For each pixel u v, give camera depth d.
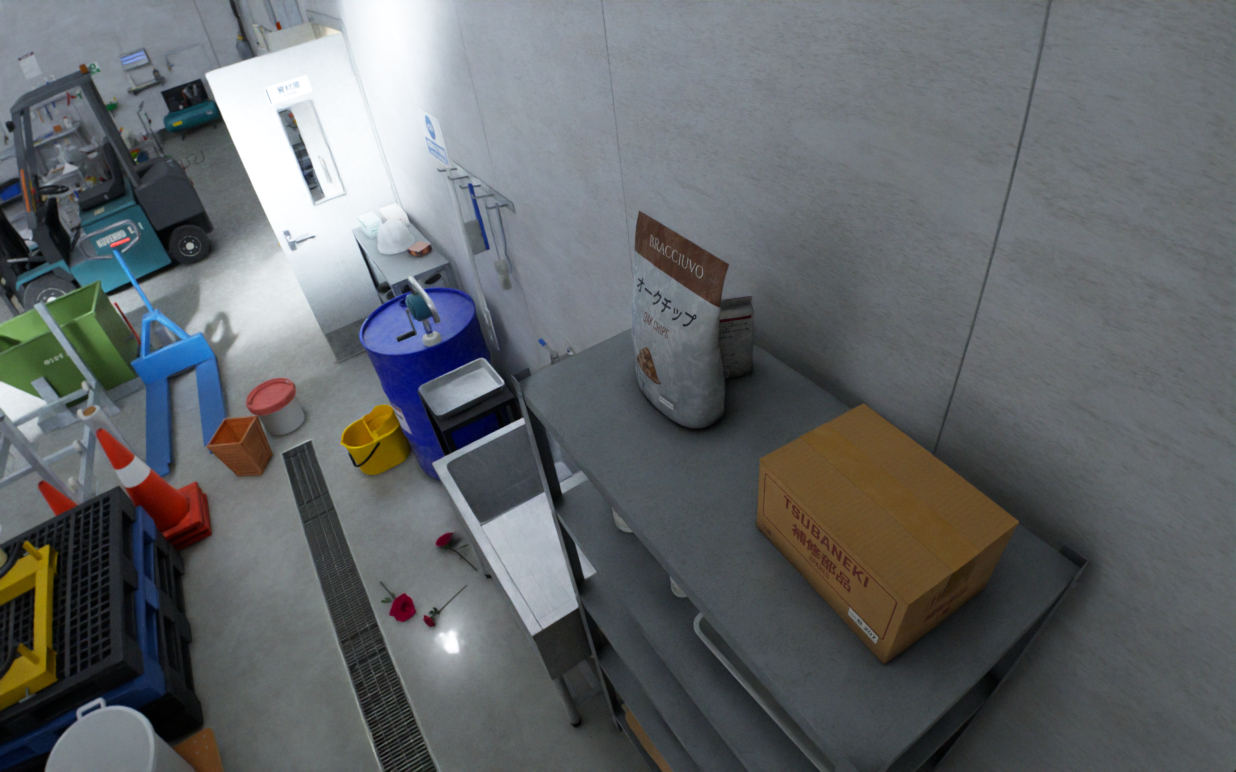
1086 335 0.730
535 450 1.407
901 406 1.068
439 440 3.162
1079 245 0.693
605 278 1.893
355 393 4.327
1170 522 0.718
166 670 2.486
